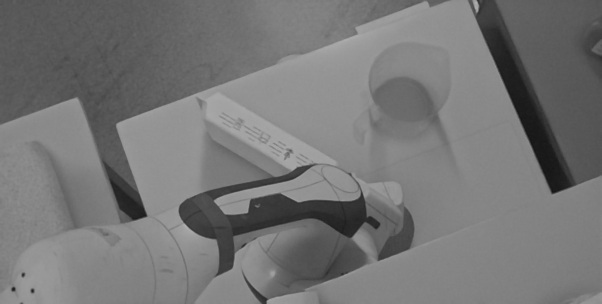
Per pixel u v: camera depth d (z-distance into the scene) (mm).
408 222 1510
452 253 1052
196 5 2531
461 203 1563
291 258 1151
